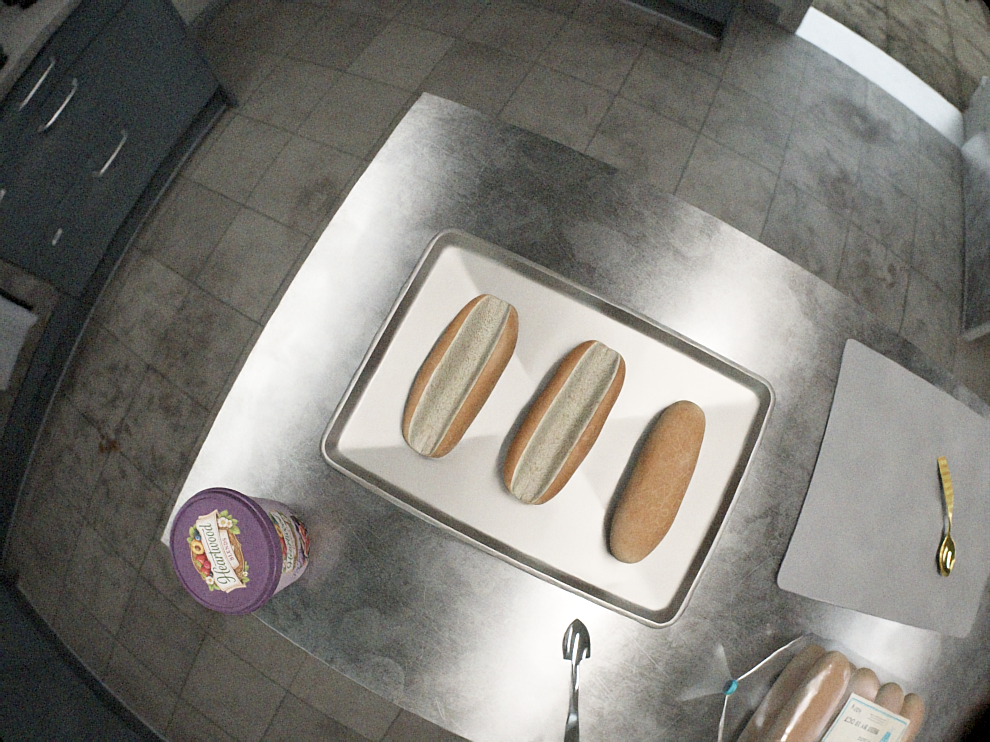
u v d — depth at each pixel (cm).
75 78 101.3
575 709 45.2
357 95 170.3
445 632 49.0
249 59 179.8
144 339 155.2
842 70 165.9
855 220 150.6
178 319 155.8
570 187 58.6
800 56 167.6
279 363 56.0
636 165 158.0
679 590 48.1
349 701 127.8
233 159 168.1
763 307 54.3
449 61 171.4
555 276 54.4
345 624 49.6
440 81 169.4
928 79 165.4
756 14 173.4
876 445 49.6
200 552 41.0
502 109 165.1
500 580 49.9
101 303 159.7
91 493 144.7
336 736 125.1
